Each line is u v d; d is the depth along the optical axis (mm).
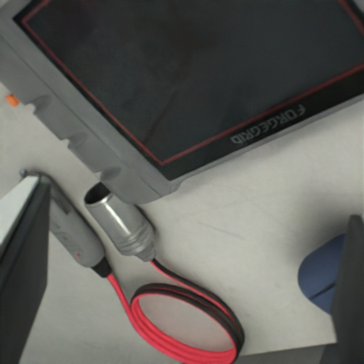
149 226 461
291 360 656
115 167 387
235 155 348
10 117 458
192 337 547
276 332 500
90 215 494
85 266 501
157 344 550
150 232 460
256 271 464
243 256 459
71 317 600
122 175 388
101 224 450
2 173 502
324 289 412
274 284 466
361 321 108
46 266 125
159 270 480
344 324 118
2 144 480
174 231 470
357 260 114
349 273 118
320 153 378
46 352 662
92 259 497
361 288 110
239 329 507
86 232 492
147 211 467
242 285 480
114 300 556
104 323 585
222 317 496
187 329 542
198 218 452
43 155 471
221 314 495
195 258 480
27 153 476
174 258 489
